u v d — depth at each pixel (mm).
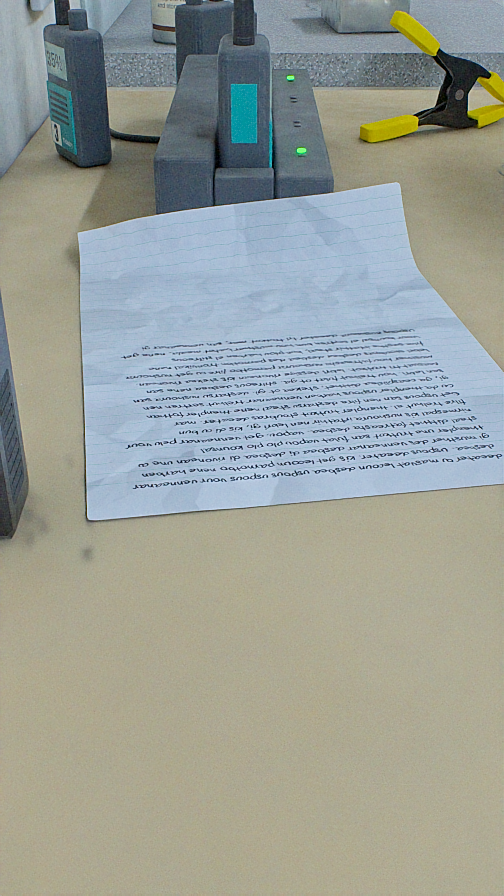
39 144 872
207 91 734
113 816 268
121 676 313
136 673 314
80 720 297
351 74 1215
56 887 250
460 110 904
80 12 750
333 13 1340
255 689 308
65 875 253
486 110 925
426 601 344
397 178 783
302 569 359
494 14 1471
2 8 811
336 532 379
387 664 318
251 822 266
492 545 372
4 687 309
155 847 260
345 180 778
